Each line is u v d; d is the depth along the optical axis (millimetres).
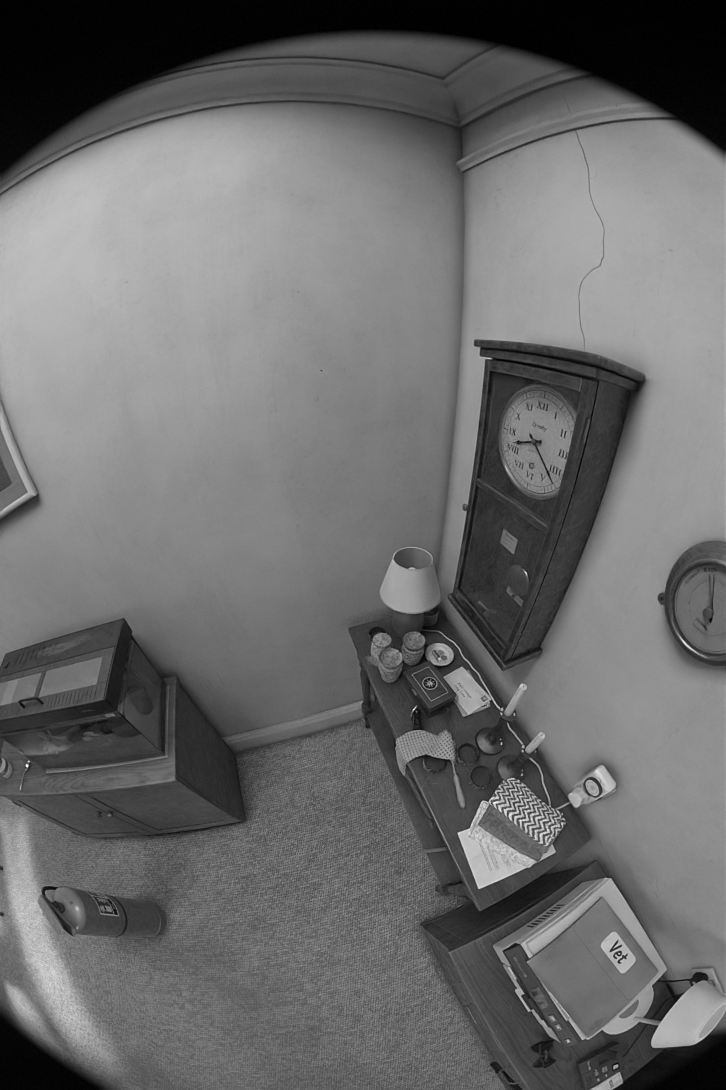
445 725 967
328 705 1661
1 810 946
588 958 327
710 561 321
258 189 335
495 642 808
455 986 611
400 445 927
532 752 741
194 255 409
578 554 613
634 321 318
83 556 744
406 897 1094
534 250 403
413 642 1114
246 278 498
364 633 1262
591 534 587
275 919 985
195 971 693
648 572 474
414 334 718
